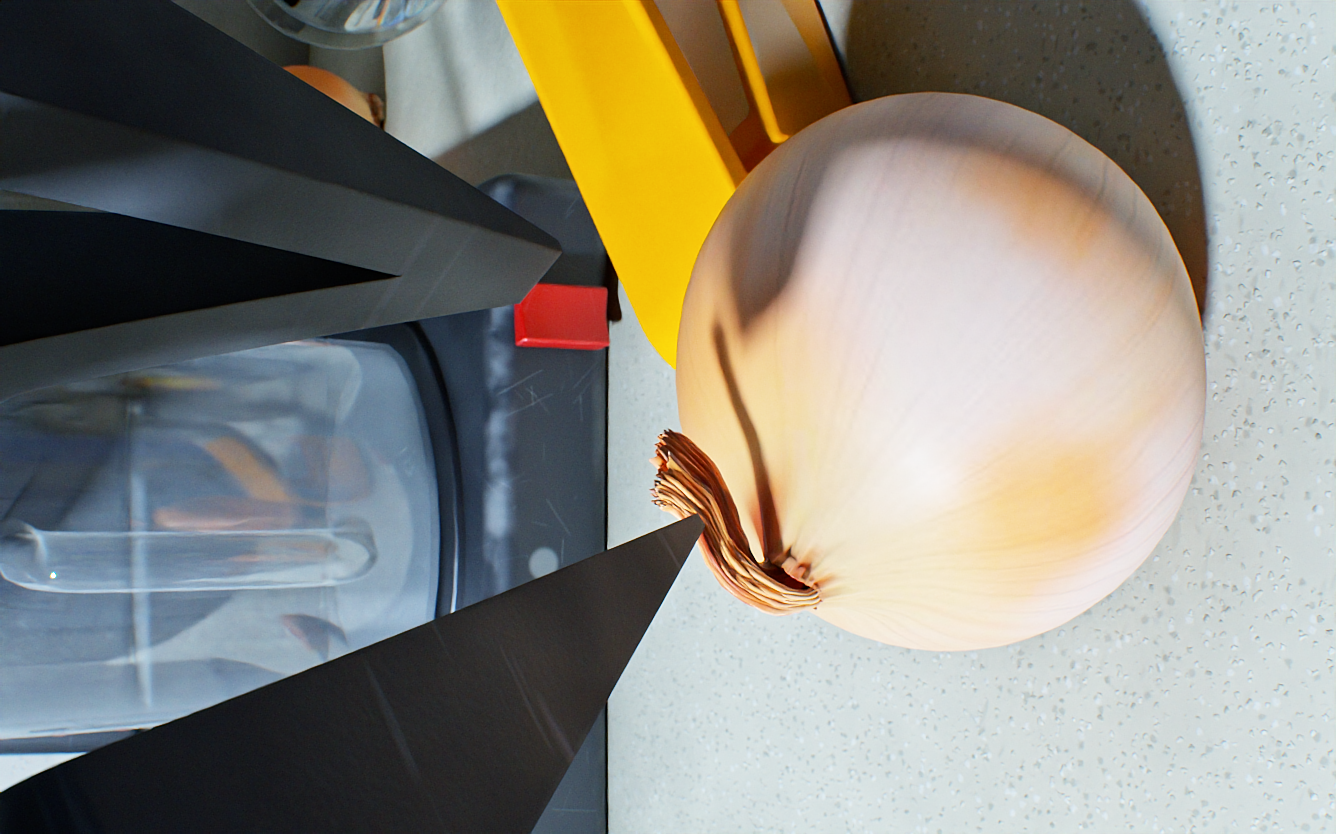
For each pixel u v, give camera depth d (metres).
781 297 0.132
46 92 0.067
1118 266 0.124
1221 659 0.155
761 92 0.215
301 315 0.108
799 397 0.130
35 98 0.066
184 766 0.052
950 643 0.145
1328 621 0.140
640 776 0.301
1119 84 0.173
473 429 0.306
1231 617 0.154
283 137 0.088
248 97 0.086
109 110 0.072
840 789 0.231
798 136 0.149
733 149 0.203
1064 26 0.182
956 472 0.124
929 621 0.139
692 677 0.280
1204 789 0.156
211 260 0.101
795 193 0.137
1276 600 0.148
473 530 0.305
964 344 0.122
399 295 0.112
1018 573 0.130
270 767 0.056
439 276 0.112
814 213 0.133
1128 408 0.123
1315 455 0.143
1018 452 0.122
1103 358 0.122
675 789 0.286
